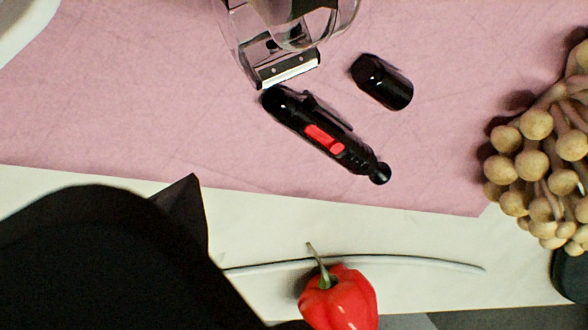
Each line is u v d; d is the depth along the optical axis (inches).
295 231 21.80
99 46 15.64
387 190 22.49
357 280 22.60
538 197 22.47
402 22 18.85
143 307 3.08
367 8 18.11
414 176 22.66
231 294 3.28
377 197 22.48
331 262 23.05
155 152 17.90
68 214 2.98
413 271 25.68
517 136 22.28
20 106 15.67
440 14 19.25
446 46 20.02
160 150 17.93
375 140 20.97
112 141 17.18
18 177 16.68
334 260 23.11
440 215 24.44
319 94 19.07
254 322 3.33
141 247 2.98
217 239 20.59
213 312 3.11
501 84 21.90
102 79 16.13
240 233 20.84
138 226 3.00
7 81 15.22
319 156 20.38
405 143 21.60
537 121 21.73
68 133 16.55
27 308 3.08
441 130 21.95
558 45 21.98
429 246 25.21
